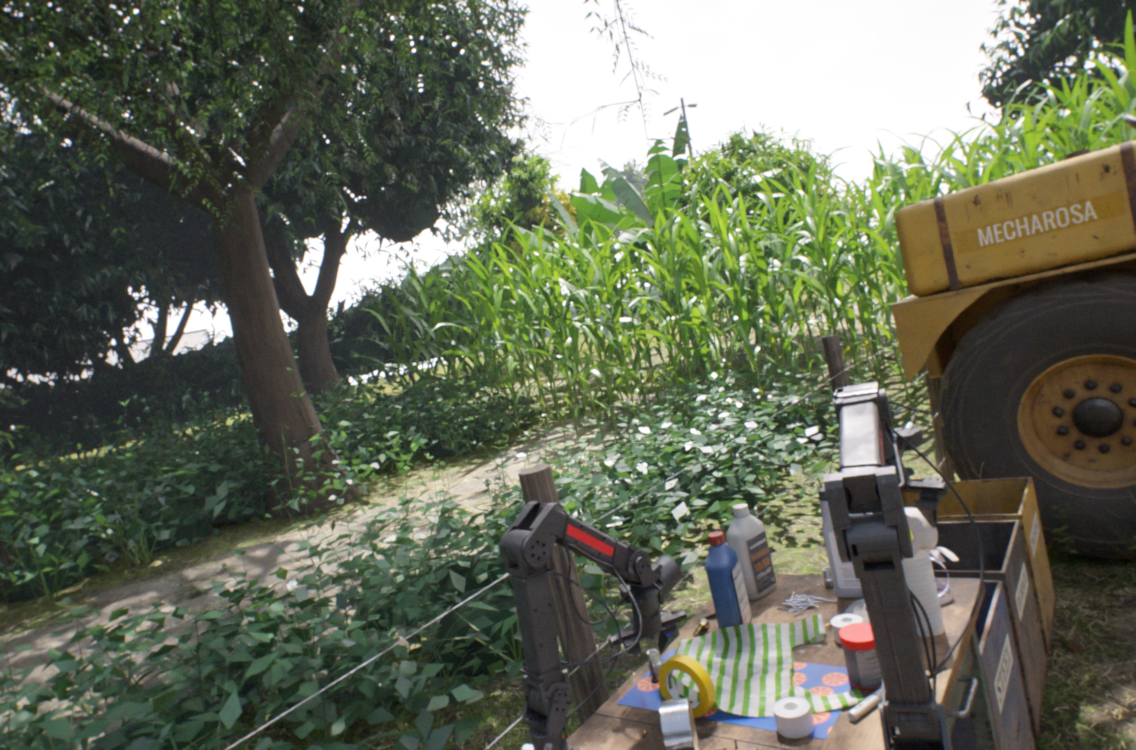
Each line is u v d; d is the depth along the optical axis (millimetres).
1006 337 3344
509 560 1245
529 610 1216
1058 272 3140
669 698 1373
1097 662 2614
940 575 2293
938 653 1364
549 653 1227
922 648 1395
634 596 1385
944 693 1241
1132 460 3273
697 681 1316
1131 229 2992
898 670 916
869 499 896
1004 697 1912
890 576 881
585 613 1666
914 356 3562
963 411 3514
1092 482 3325
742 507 1808
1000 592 2078
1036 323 3260
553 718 1204
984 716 1616
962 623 1452
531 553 1204
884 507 868
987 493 3072
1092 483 3312
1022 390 3387
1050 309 3221
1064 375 3369
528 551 1201
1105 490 3264
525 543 1201
